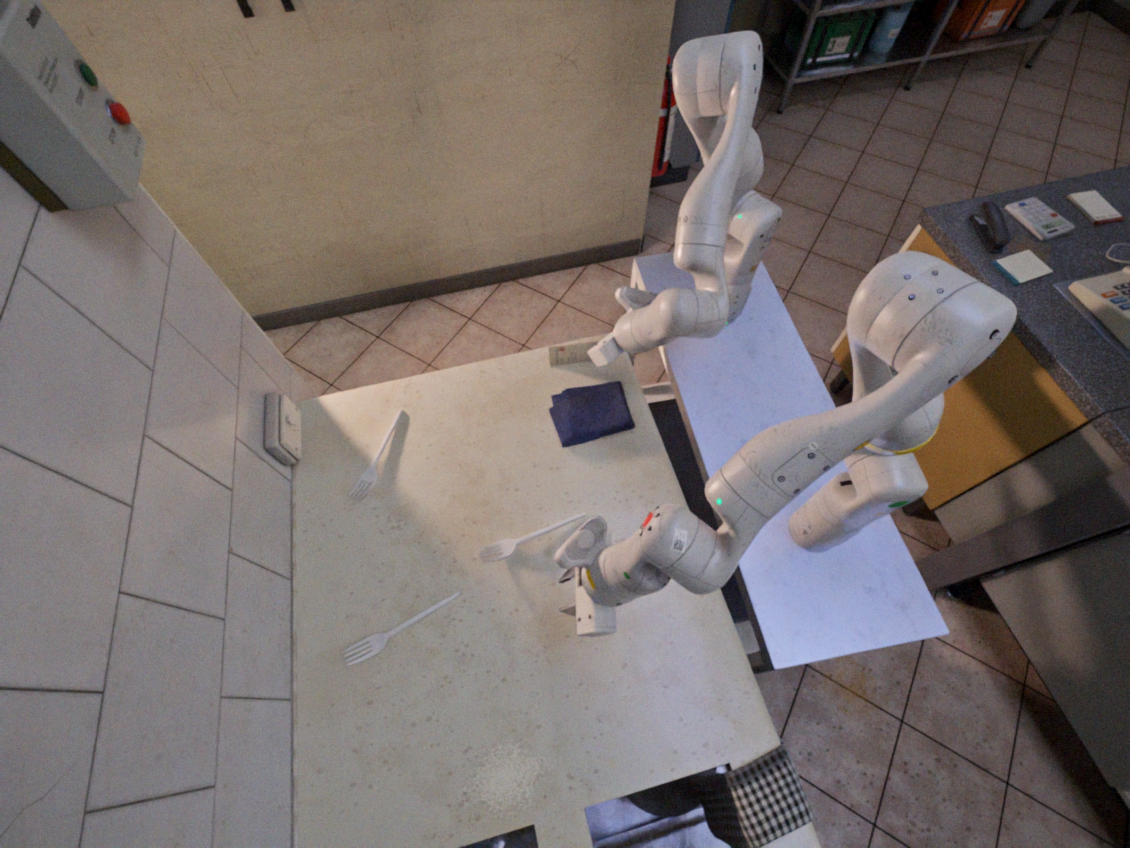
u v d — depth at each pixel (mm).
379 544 1026
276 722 832
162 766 590
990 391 1435
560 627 944
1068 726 1627
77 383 597
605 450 1114
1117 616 1255
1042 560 1410
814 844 789
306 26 1529
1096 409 1186
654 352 2355
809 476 493
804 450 482
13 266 549
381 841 801
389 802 824
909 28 3273
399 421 1160
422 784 835
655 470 1089
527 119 1928
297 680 912
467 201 2156
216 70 1564
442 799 825
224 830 663
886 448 636
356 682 908
